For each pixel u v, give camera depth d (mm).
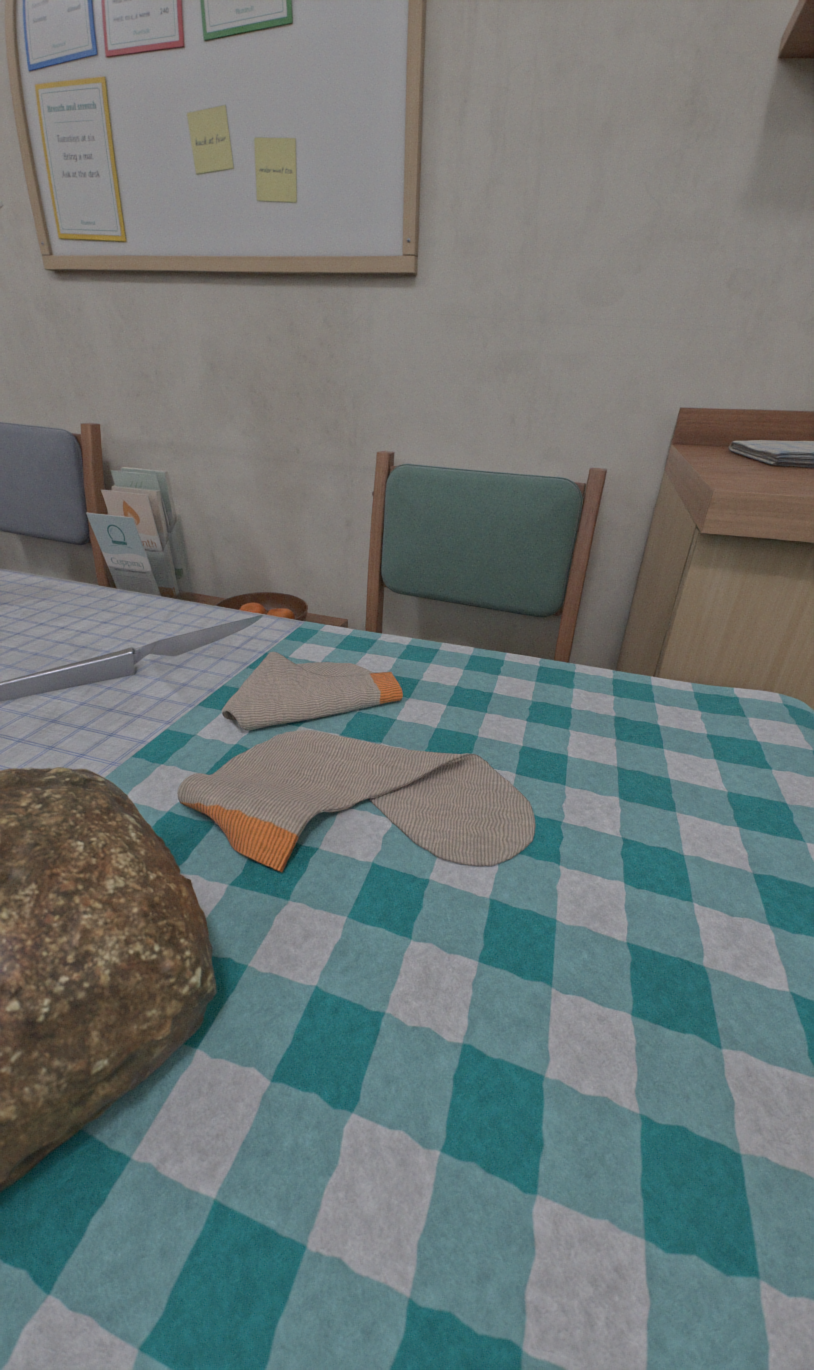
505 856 311
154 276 1072
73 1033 179
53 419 1279
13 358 1243
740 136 758
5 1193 183
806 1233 183
